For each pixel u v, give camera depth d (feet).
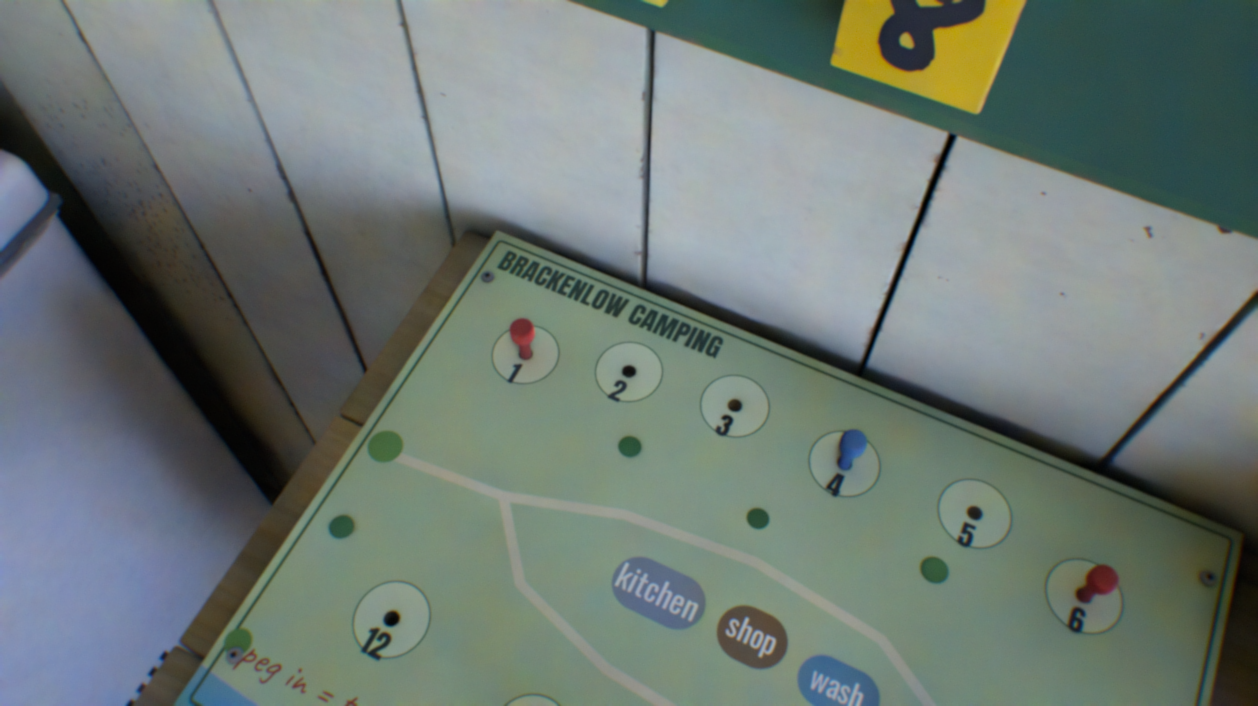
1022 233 1.541
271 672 1.690
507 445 1.892
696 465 1.873
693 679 1.686
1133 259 1.485
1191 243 1.417
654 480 1.858
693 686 1.681
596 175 1.891
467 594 1.755
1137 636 1.723
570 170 1.914
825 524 1.818
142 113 2.508
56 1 2.267
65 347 2.902
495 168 2.019
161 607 3.865
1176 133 1.213
